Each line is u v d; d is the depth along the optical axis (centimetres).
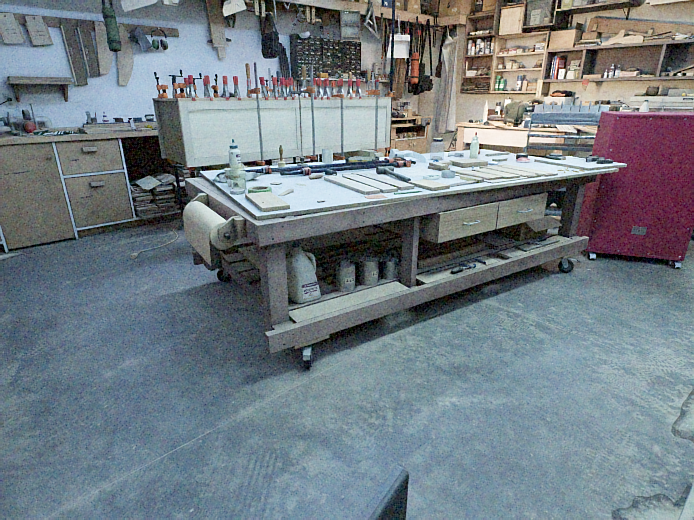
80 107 409.4
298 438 159.1
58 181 356.6
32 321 241.3
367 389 185.5
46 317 245.6
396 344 218.8
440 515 130.0
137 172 449.7
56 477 143.0
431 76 700.3
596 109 399.1
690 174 291.6
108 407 174.9
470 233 235.1
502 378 192.6
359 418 168.9
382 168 258.9
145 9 423.7
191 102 296.5
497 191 239.3
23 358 207.5
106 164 377.5
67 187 362.4
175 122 314.3
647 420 167.7
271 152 345.4
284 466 147.1
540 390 184.8
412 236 220.4
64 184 359.9
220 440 158.2
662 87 484.0
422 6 608.3
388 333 228.9
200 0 455.5
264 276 183.2
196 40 463.6
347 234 294.5
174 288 282.2
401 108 679.6
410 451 153.3
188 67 465.5
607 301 264.0
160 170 464.9
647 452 152.7
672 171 294.4
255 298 229.7
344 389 185.5
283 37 531.2
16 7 360.3
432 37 681.2
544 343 219.6
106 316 246.7
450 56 616.4
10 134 361.5
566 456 151.1
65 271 309.5
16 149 332.5
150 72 441.8
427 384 188.6
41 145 342.4
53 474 144.1
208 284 288.1
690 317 245.0
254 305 259.4
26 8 364.7
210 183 244.6
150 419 168.5
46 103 391.2
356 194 208.6
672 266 313.7
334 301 210.4
